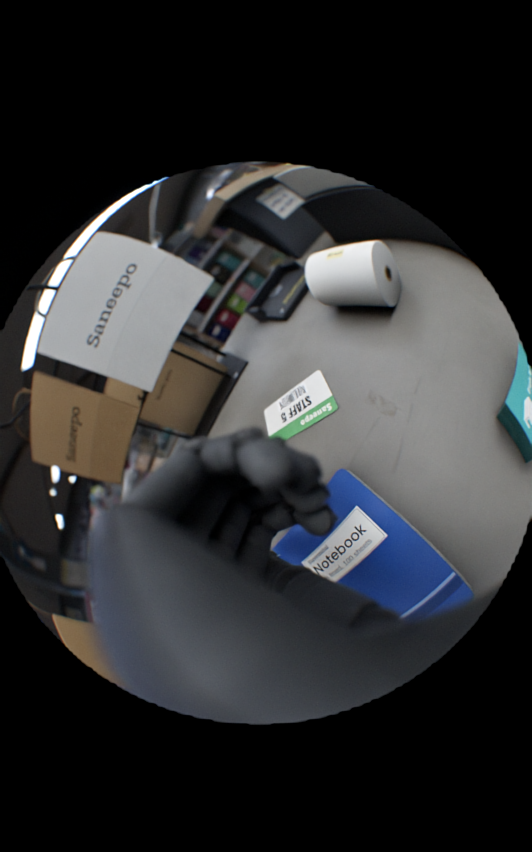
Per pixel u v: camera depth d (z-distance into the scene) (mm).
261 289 275
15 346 548
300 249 249
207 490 67
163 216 1830
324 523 68
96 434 217
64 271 684
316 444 166
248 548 79
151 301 163
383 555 90
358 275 100
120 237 84
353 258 92
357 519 111
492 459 54
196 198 1549
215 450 59
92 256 80
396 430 114
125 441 248
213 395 357
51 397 150
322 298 155
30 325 685
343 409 153
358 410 142
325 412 165
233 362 329
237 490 79
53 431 172
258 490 83
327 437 159
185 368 306
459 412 78
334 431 155
